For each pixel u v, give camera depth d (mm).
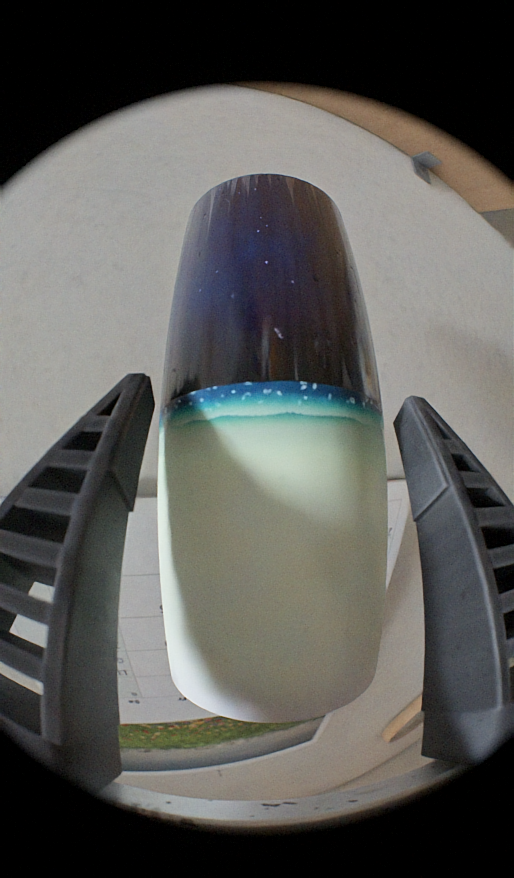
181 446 62
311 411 57
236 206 65
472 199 188
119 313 132
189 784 269
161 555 67
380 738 485
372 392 66
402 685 372
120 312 132
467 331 229
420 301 199
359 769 620
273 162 132
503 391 277
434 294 204
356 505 58
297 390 56
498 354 260
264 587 52
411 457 63
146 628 166
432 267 198
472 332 233
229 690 51
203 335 62
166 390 69
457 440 57
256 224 62
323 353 59
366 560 58
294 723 264
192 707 199
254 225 62
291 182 67
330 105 111
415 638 322
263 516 54
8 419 120
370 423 63
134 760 199
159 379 149
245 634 51
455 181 170
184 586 58
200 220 71
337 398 58
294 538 53
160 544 68
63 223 102
